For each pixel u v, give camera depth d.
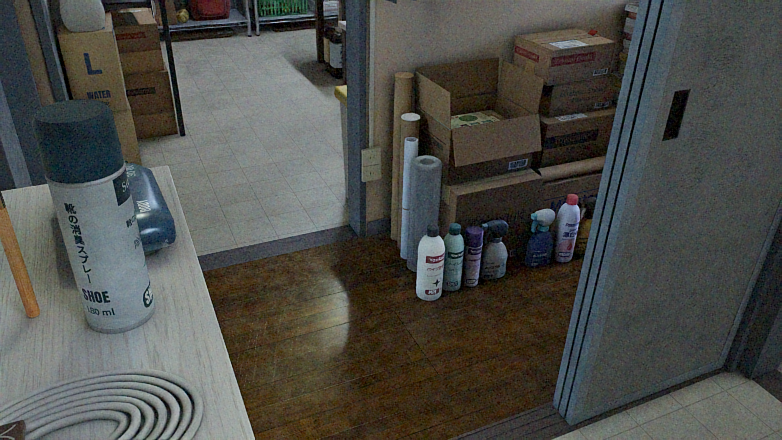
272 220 2.411
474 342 1.837
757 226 1.491
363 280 2.089
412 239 2.170
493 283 2.089
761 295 1.613
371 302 1.989
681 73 1.139
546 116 2.151
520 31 2.182
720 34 1.132
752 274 1.585
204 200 2.535
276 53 4.350
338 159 2.894
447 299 2.010
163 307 0.517
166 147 2.969
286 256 2.202
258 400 1.628
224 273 2.107
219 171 2.763
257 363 1.744
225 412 0.423
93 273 0.458
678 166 1.262
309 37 4.732
